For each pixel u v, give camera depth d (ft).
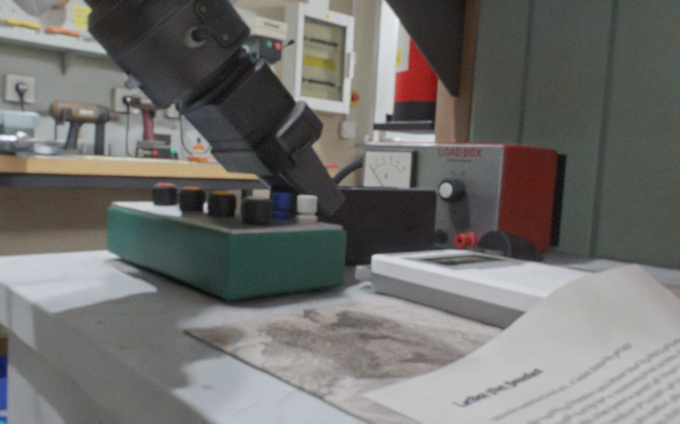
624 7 2.070
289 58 8.952
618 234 2.101
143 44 1.247
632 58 2.055
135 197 7.760
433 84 2.752
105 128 6.843
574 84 2.204
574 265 1.901
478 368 0.829
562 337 0.903
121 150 7.497
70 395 1.082
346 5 9.865
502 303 1.056
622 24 2.076
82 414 1.041
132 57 1.273
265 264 1.165
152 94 1.336
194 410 0.681
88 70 7.134
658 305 1.074
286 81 9.019
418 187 2.010
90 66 7.145
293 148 1.338
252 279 1.148
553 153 1.967
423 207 1.805
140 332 0.949
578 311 0.948
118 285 1.272
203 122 1.451
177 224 1.273
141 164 5.711
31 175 5.164
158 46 1.248
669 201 1.979
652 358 0.893
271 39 7.540
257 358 0.837
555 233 2.076
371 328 1.020
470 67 2.523
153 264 1.362
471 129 2.533
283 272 1.195
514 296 1.037
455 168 1.898
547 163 1.948
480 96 2.497
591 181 2.166
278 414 0.670
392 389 0.743
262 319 1.040
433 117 2.765
